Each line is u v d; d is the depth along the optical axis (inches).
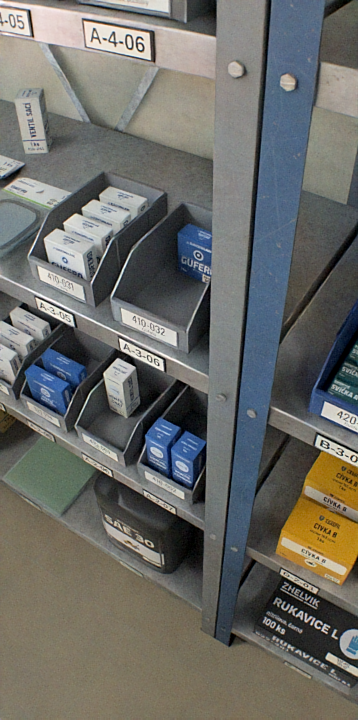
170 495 37.72
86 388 40.82
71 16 17.07
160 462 37.31
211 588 43.66
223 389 25.41
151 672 51.01
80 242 27.92
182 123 37.60
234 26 14.37
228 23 14.40
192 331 25.95
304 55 13.90
